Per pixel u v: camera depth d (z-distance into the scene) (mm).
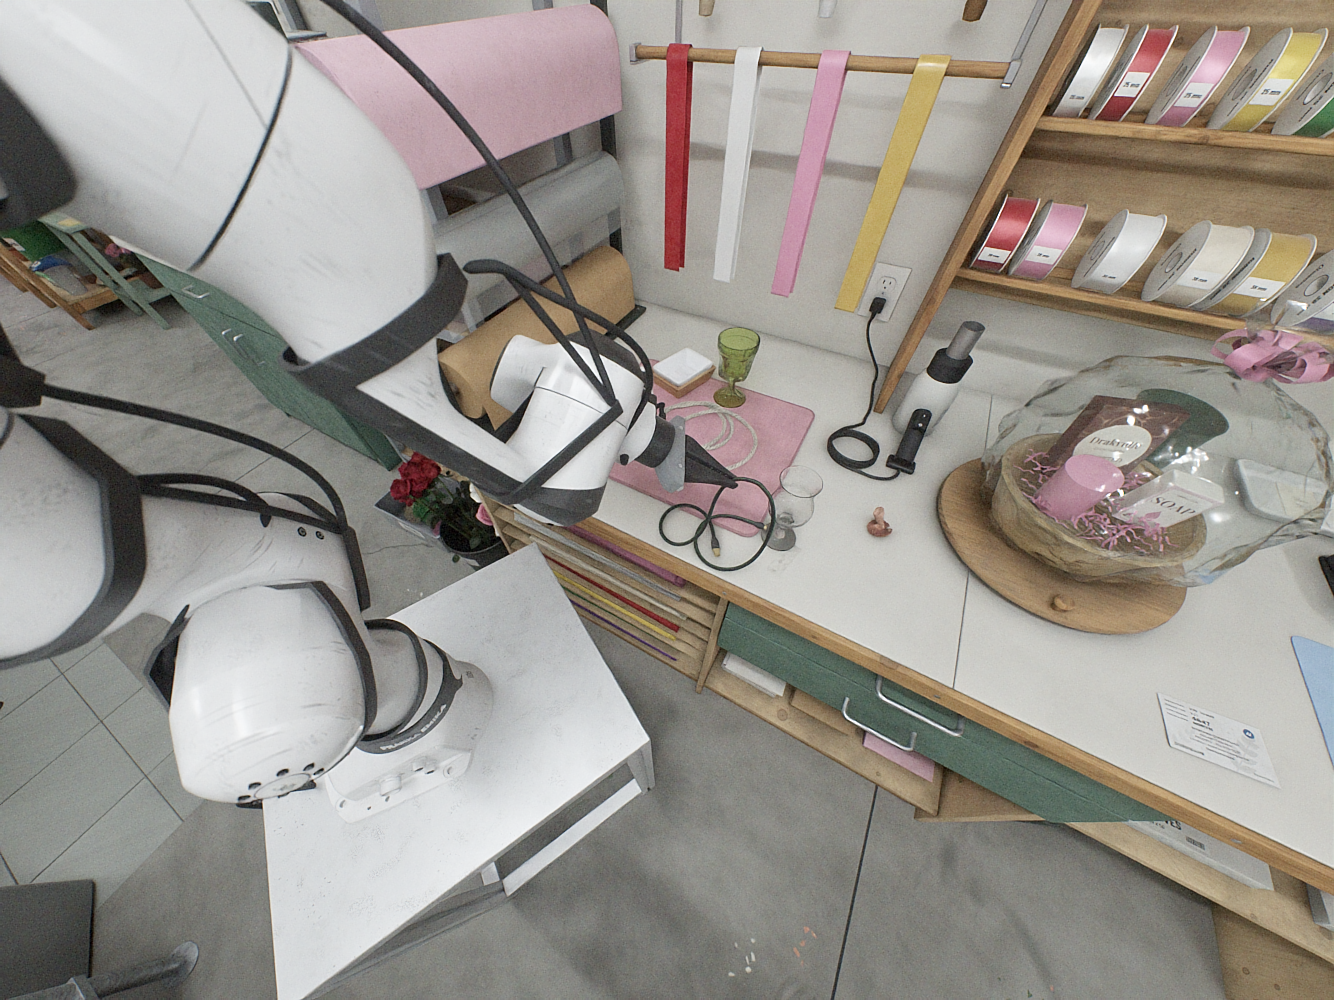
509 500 344
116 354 2710
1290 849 468
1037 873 1110
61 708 1406
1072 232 615
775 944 1040
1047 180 684
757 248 989
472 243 688
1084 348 819
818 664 779
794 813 1199
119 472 221
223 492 1978
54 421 218
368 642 355
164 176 151
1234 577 667
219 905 1102
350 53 480
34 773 1292
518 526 1146
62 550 201
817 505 772
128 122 140
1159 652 600
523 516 1124
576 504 377
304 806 543
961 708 580
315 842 520
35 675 1474
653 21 802
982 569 653
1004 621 632
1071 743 534
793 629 661
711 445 865
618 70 795
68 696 1430
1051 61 508
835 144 794
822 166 709
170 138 146
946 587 668
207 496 259
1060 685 576
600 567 1064
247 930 1072
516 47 622
